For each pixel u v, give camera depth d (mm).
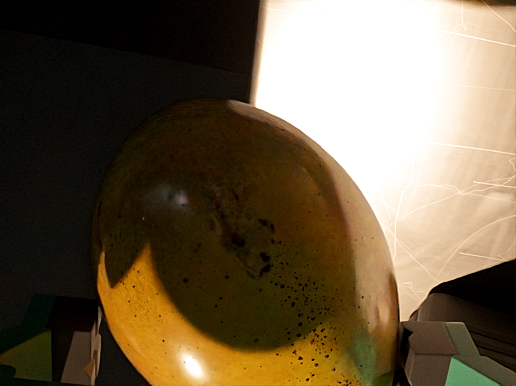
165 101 1170
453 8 235
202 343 161
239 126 168
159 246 160
